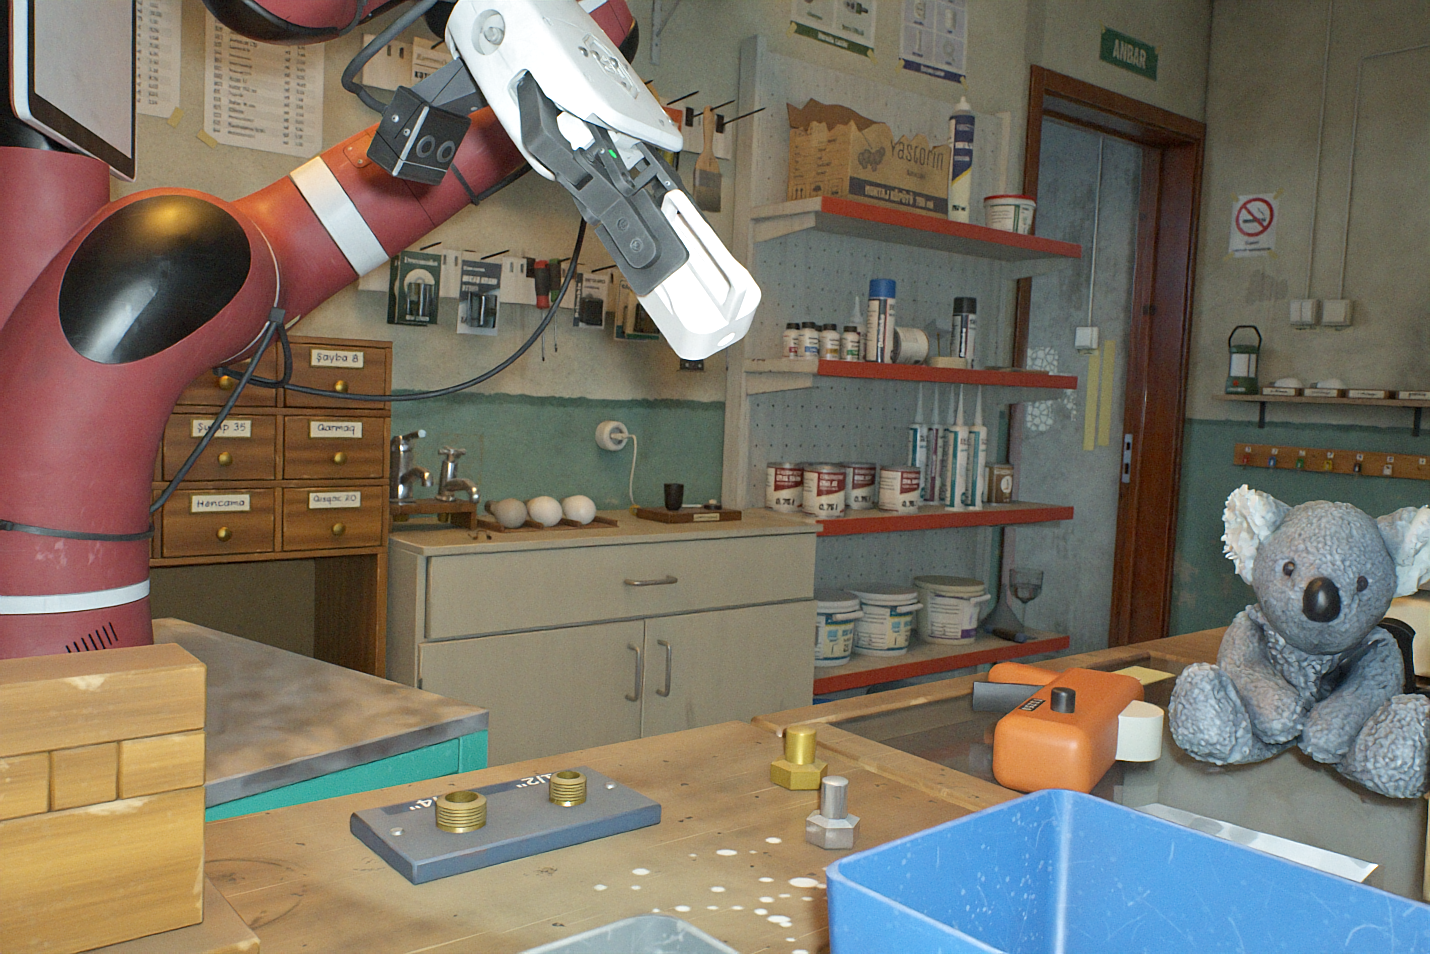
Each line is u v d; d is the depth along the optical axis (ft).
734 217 9.171
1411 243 11.757
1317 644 2.674
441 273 7.542
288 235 3.220
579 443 8.472
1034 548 15.329
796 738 2.374
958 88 10.735
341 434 6.312
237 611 7.017
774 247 9.343
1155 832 1.498
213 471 5.916
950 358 9.566
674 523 7.966
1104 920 1.544
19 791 1.435
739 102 9.105
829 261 9.739
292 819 2.094
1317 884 1.347
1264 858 1.394
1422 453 11.706
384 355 6.433
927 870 1.417
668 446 8.985
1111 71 12.224
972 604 9.994
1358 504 12.185
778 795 2.327
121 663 1.543
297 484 6.198
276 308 2.956
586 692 7.168
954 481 9.729
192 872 1.574
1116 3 12.176
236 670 3.164
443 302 7.709
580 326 8.076
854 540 10.219
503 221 7.934
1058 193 14.967
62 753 1.463
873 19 9.972
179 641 3.469
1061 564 15.010
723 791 2.336
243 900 1.767
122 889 1.520
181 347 2.631
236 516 6.007
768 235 8.928
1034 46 11.382
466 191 3.400
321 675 3.150
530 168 3.449
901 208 9.064
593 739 7.231
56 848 1.467
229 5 2.142
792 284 9.499
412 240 3.438
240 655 3.332
